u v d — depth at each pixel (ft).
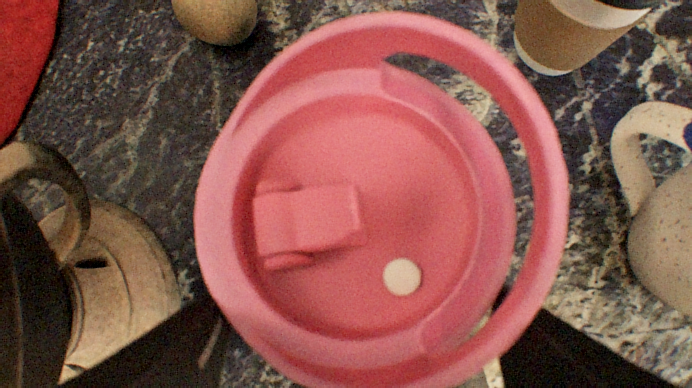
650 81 0.769
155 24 0.910
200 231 0.299
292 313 0.309
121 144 0.872
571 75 0.790
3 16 0.869
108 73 0.904
